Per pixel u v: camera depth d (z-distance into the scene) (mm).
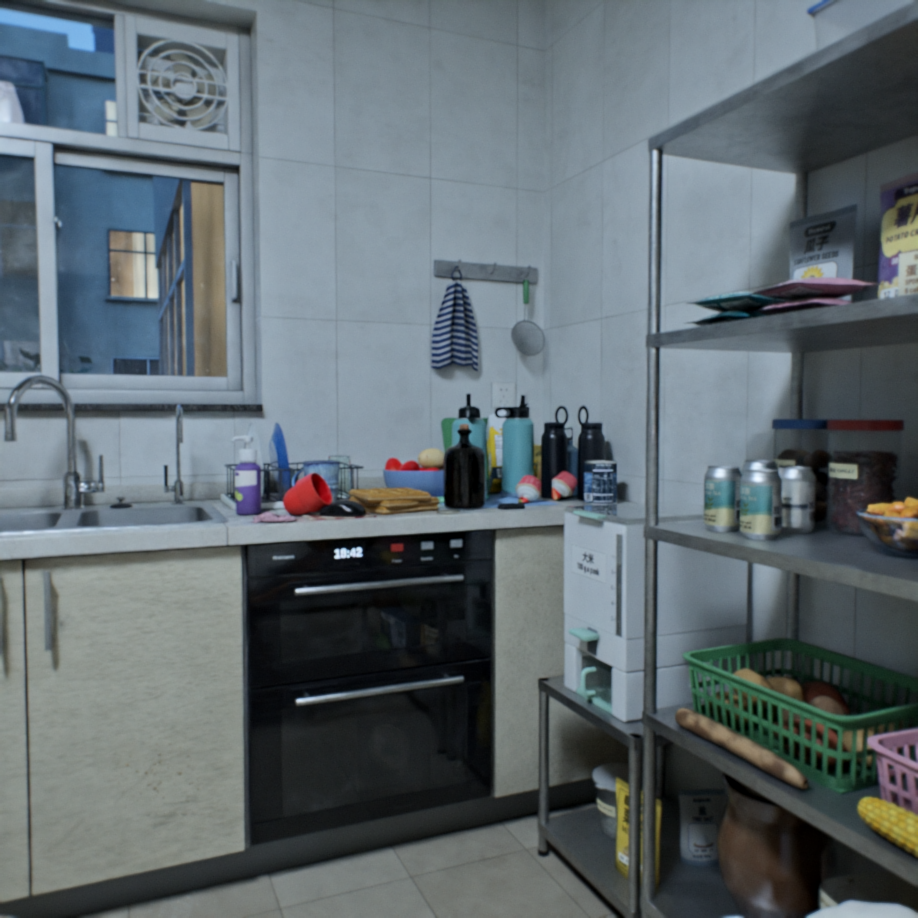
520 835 2067
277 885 1851
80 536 1621
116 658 1680
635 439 2224
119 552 1678
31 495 2103
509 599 2035
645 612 1540
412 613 2452
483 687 2015
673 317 2064
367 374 2458
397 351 2492
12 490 2086
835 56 1118
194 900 1796
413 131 2481
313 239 2375
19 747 1618
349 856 1970
